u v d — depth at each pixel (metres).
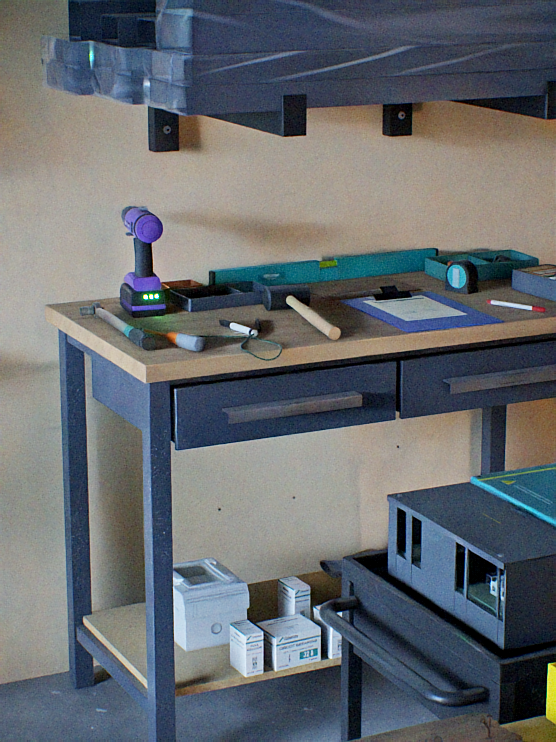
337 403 3.741
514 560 2.466
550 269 4.196
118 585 4.346
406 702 4.167
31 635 4.277
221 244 4.262
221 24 3.417
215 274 4.161
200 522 4.404
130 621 4.171
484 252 4.428
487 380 3.890
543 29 3.727
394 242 4.463
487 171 4.533
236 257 4.286
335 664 3.975
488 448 4.603
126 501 4.305
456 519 2.627
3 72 3.943
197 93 3.422
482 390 3.931
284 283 4.245
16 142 3.991
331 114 4.310
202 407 3.647
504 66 3.700
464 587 2.564
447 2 3.616
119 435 4.259
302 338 3.749
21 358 4.110
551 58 3.745
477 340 3.860
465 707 2.530
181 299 4.009
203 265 4.254
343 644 2.836
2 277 4.047
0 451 4.138
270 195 4.288
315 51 3.522
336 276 4.304
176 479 4.350
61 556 4.264
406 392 3.848
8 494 4.171
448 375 3.885
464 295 4.142
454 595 2.593
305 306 3.891
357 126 4.347
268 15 3.455
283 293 3.978
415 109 4.405
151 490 3.648
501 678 2.422
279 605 4.169
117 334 3.786
